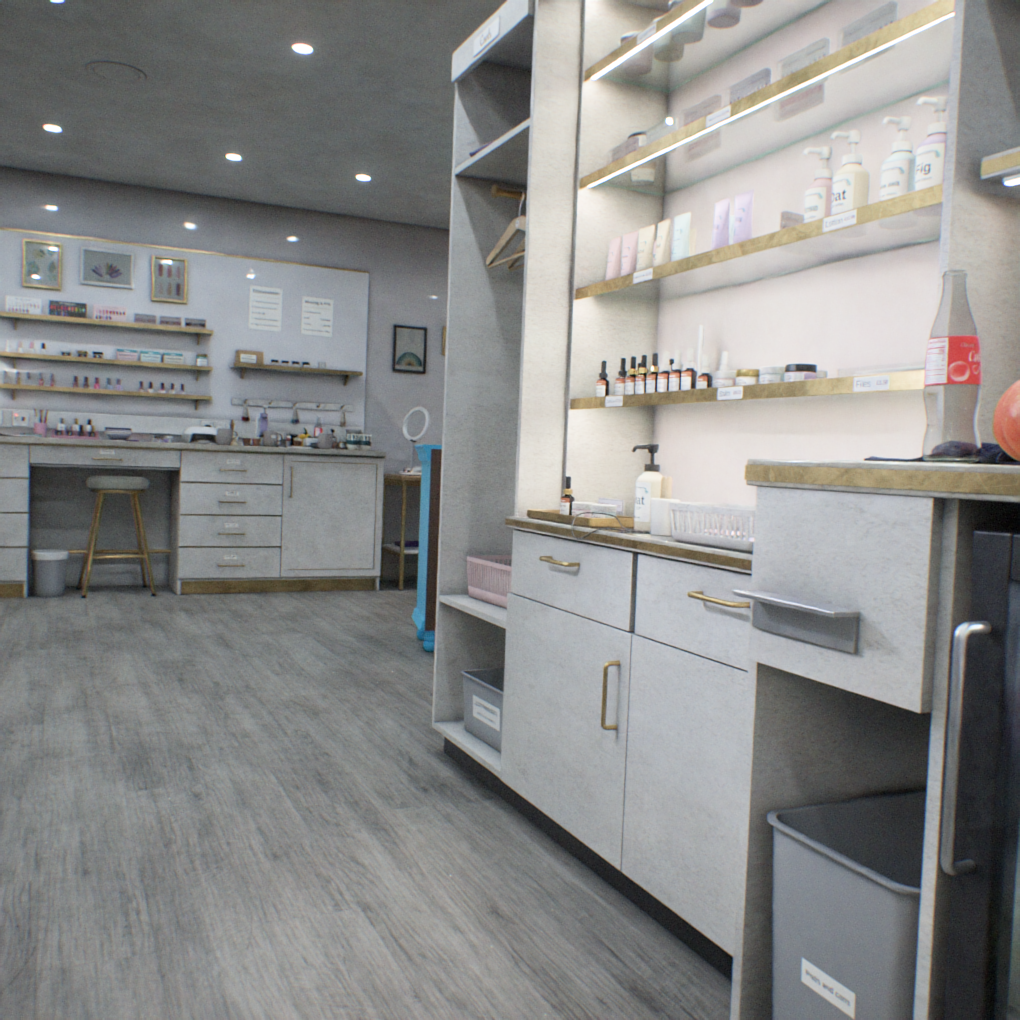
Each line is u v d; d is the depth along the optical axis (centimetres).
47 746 288.4
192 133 507.4
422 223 684.6
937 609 103.5
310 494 617.3
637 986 169.0
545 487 247.1
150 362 610.8
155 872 206.4
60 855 213.0
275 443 621.2
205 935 180.7
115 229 610.1
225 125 492.7
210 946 176.8
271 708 340.6
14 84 447.4
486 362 294.9
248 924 185.5
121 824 231.7
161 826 231.4
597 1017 159.1
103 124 498.7
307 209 657.8
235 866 211.0
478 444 295.4
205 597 584.9
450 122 475.1
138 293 615.7
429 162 541.3
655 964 176.7
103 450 566.1
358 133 496.9
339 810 246.3
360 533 632.1
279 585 619.9
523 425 243.6
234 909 191.3
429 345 699.2
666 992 167.4
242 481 599.5
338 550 626.8
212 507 593.1
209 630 480.5
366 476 631.6
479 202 291.1
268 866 211.6
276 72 420.8
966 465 98.2
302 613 541.4
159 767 273.7
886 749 140.3
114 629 473.3
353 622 519.3
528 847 227.6
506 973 171.6
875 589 109.2
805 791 134.5
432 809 249.6
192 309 629.5
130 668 392.6
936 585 103.2
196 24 376.0
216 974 167.5
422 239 692.6
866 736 138.5
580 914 195.0
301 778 269.2
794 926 124.4
